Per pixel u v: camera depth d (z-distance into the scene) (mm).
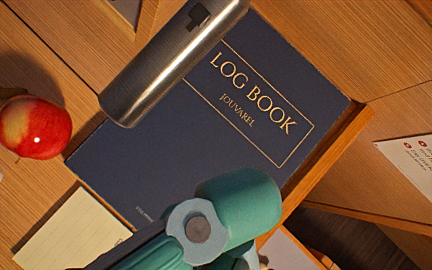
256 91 451
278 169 443
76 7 448
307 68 465
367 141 545
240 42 456
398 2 314
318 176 448
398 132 465
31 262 398
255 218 97
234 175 102
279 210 102
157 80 216
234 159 437
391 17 333
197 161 430
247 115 446
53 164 422
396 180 570
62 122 375
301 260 844
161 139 427
